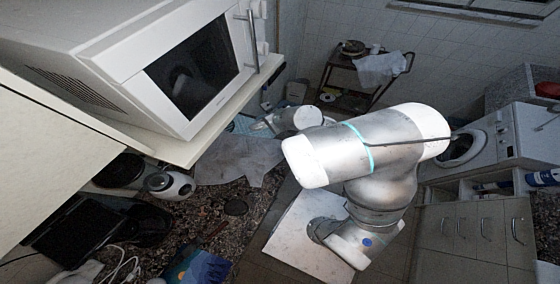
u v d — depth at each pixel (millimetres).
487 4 1209
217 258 725
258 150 968
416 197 1725
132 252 737
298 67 2228
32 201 265
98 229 495
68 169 287
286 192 1749
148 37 245
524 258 815
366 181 267
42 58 247
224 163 914
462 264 1043
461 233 1138
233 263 718
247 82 552
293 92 2086
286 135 1020
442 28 1420
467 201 1207
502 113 1261
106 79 243
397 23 1485
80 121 271
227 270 705
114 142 331
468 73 1661
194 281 688
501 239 930
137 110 327
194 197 847
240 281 1403
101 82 258
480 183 1388
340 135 203
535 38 1301
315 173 205
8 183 234
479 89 1762
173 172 772
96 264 696
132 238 624
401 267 1448
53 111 240
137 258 722
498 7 1205
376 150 194
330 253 775
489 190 1361
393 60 1454
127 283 686
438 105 2079
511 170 1148
